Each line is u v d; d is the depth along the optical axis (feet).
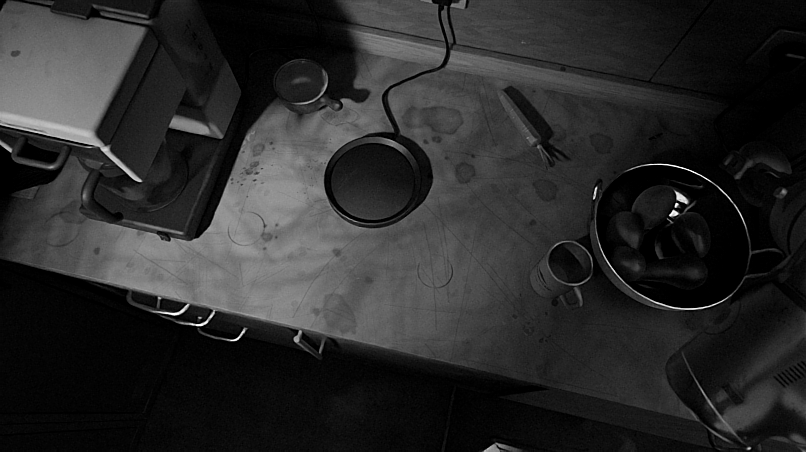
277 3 3.312
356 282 2.882
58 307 3.596
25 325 3.324
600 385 2.706
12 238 2.933
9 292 3.135
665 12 2.703
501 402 5.508
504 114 3.313
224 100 2.922
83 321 3.905
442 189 3.106
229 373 5.557
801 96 3.033
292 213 3.027
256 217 3.013
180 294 2.836
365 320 2.805
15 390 3.362
